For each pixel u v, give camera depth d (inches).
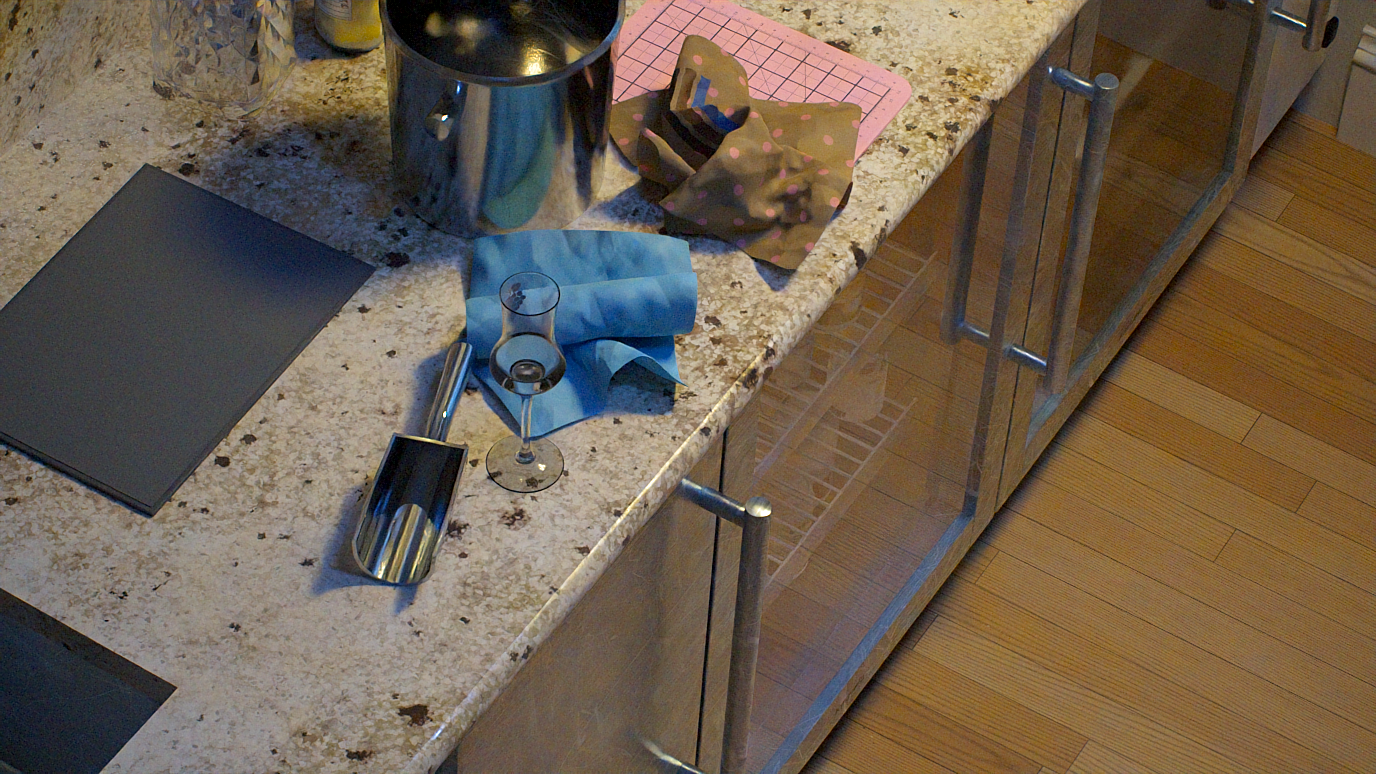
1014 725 147.60
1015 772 145.98
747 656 119.73
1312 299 165.05
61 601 102.80
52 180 114.29
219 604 103.05
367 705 100.90
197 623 102.54
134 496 105.36
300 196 114.34
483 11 115.07
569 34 114.89
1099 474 157.12
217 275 111.57
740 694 121.17
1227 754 147.09
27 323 109.80
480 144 110.03
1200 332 163.24
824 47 120.17
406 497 105.83
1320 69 171.32
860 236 114.43
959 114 118.48
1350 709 148.97
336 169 115.25
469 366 107.76
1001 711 148.06
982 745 146.83
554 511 106.07
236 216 113.34
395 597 103.57
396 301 111.46
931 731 147.19
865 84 119.04
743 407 110.26
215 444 106.94
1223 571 153.73
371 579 103.97
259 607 103.06
